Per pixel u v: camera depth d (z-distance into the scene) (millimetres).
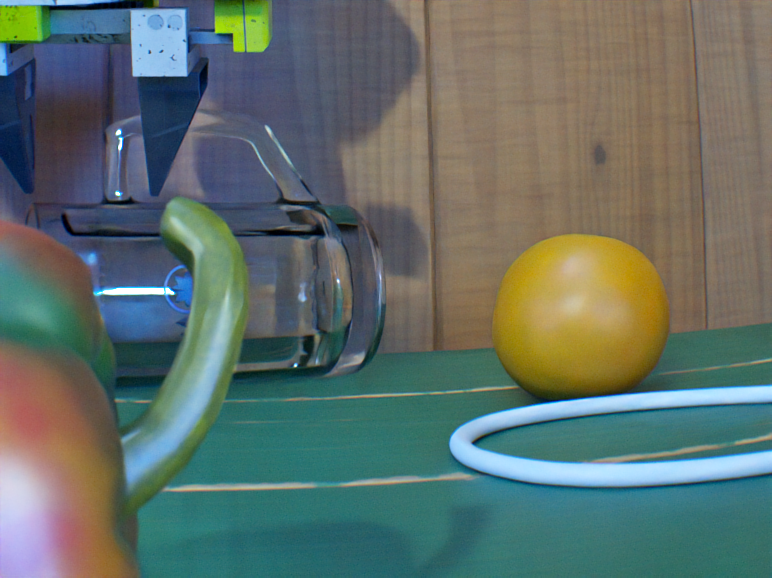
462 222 611
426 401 402
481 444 315
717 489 236
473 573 189
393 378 468
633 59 645
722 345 517
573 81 637
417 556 202
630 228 627
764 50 661
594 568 186
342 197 603
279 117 605
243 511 239
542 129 628
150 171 443
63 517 80
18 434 82
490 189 617
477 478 269
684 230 632
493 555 200
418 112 618
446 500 247
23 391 86
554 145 628
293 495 256
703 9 659
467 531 219
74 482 82
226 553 204
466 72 627
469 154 619
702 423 322
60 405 88
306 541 214
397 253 602
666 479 244
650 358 365
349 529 224
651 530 208
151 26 409
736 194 641
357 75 616
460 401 399
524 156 624
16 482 79
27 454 81
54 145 582
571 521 221
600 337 356
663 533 205
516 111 628
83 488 83
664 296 376
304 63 612
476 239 611
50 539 78
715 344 524
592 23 645
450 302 602
